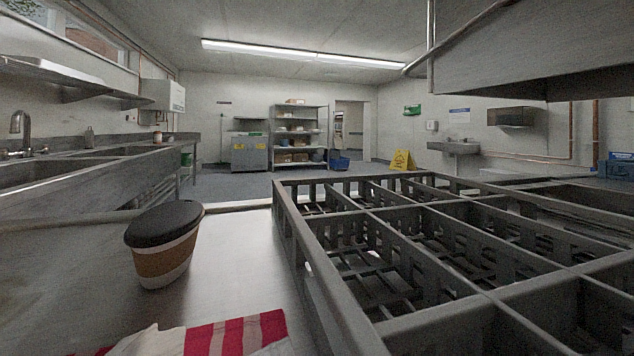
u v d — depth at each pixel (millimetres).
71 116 1026
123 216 287
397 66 2240
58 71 728
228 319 141
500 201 278
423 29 1499
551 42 286
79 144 1062
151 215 189
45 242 231
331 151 2844
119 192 743
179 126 2644
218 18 1381
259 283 174
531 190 472
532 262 149
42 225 261
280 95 3010
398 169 2663
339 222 212
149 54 1771
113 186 708
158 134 1506
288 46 1843
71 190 536
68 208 528
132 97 1330
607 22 242
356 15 1324
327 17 1352
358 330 84
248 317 142
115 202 721
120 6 1255
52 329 133
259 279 179
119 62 1578
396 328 93
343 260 195
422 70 2547
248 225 276
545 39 292
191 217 187
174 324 137
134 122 1612
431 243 238
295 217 190
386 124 3228
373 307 142
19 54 785
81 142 1074
